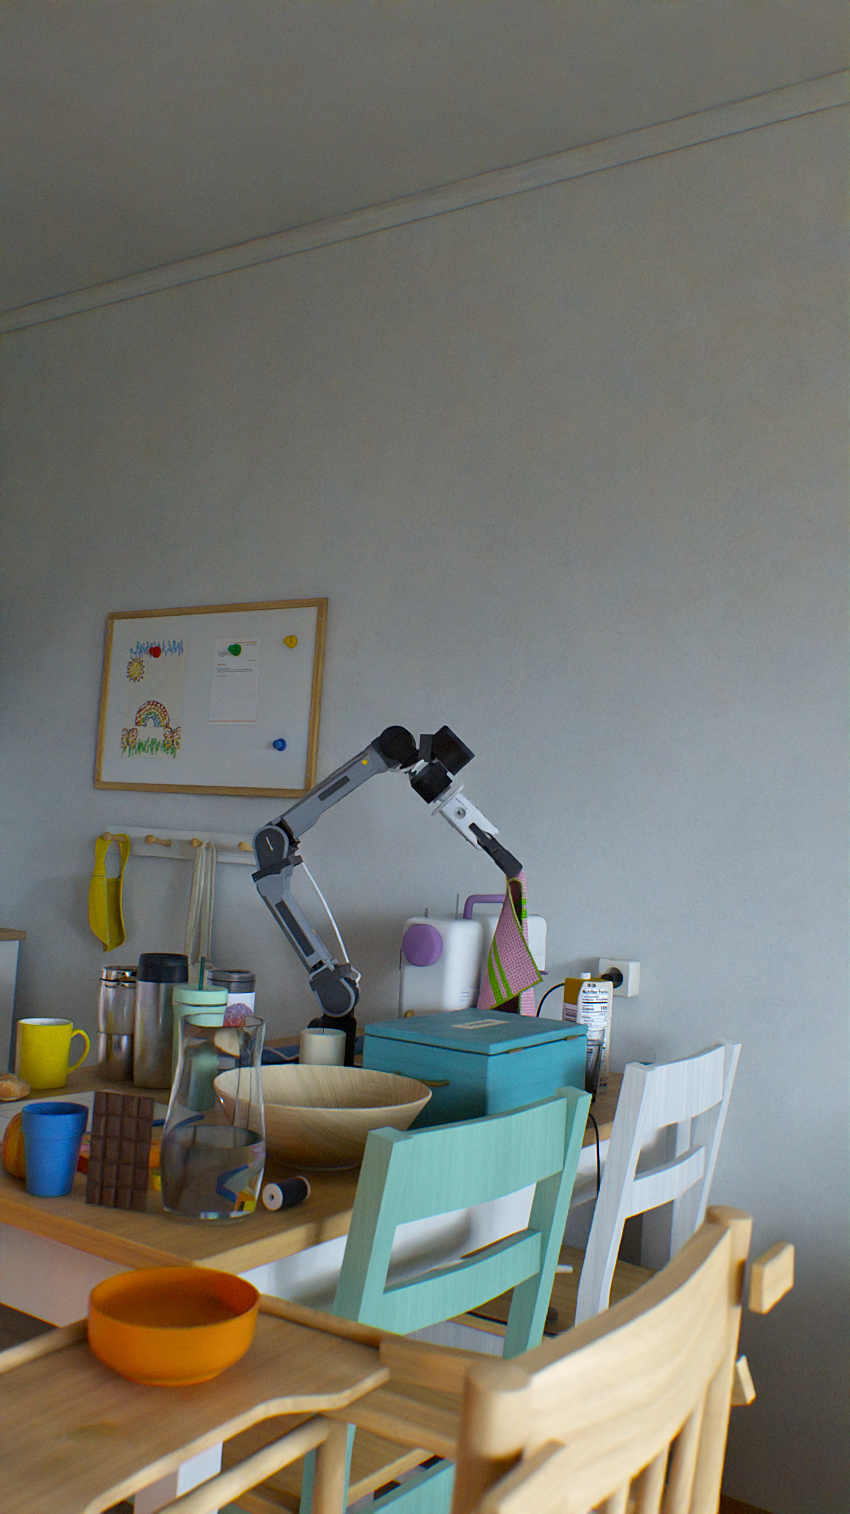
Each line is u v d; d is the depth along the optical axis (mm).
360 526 2840
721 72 2287
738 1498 2178
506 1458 542
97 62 2379
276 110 2499
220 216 2948
